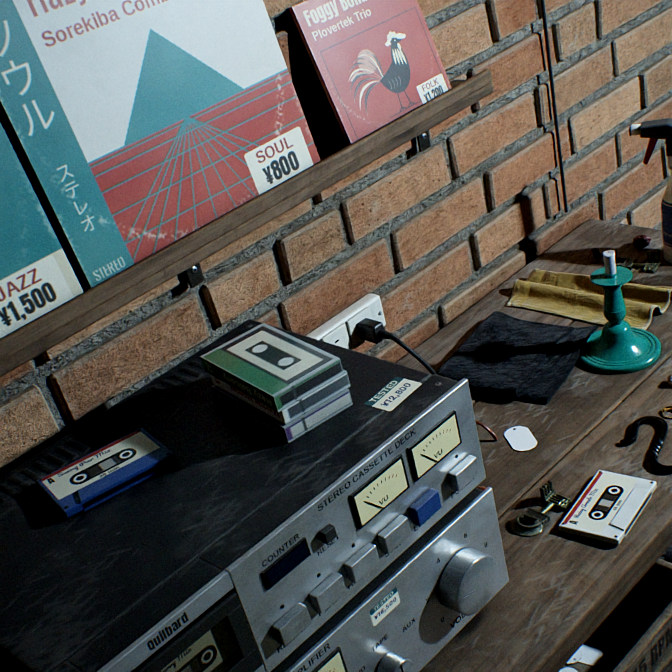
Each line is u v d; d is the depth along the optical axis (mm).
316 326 1341
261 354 929
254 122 1130
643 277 1523
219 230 1103
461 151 1460
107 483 871
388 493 874
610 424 1249
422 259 1470
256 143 1135
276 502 827
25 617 769
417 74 1292
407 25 1281
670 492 1130
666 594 1344
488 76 1353
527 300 1525
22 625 762
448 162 1458
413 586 929
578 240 1658
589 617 1016
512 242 1596
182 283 1182
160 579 776
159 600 757
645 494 1117
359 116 1235
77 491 870
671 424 1227
